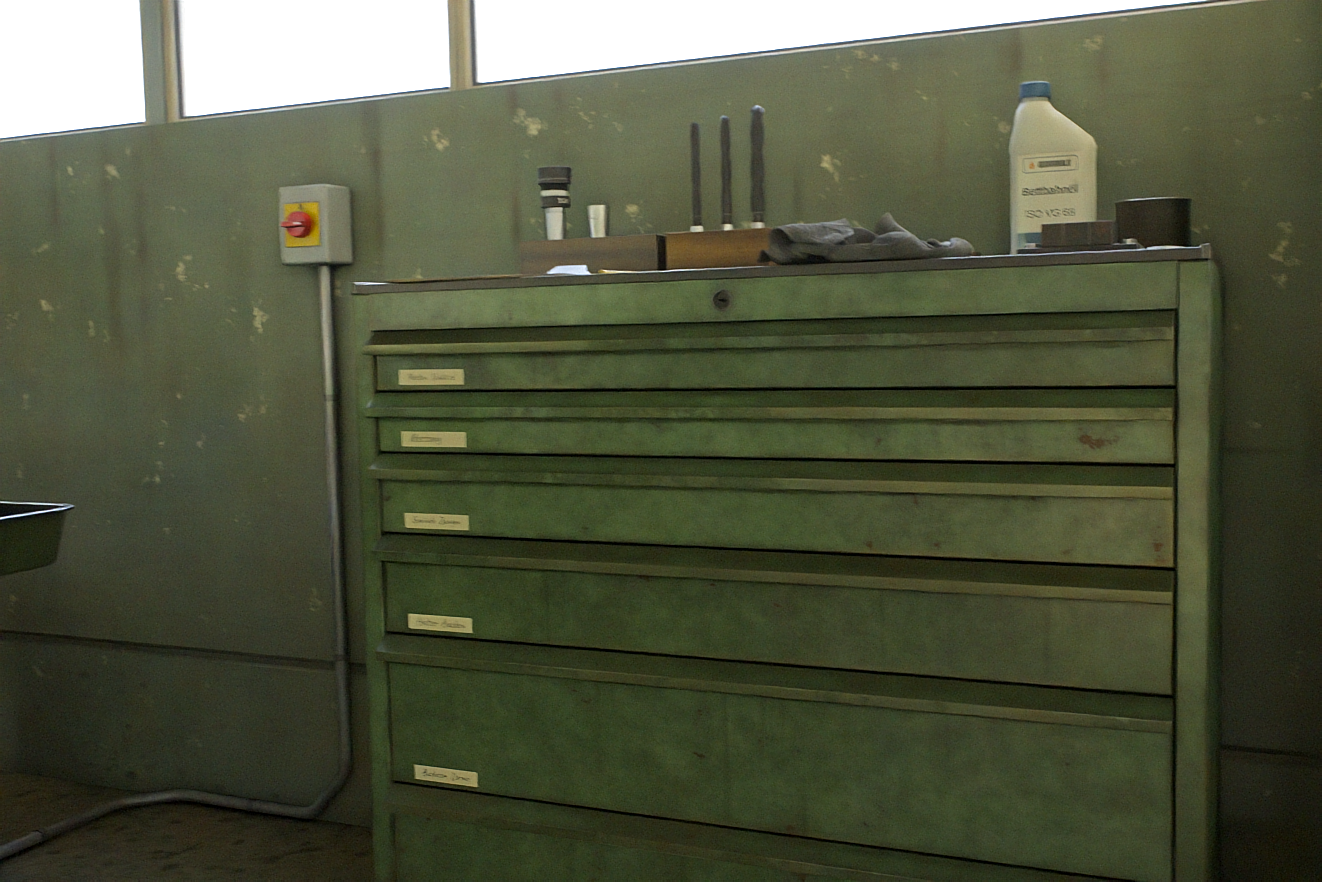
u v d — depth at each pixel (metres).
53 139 2.547
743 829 1.509
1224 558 1.764
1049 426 1.334
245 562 2.435
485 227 2.179
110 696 2.598
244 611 2.445
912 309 1.378
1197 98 1.734
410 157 2.226
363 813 2.371
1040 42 1.808
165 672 2.535
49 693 2.665
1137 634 1.316
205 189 2.407
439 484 1.632
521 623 1.600
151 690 2.553
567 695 1.582
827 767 1.457
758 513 1.467
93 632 2.603
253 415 2.402
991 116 1.841
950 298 1.361
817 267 1.417
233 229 2.388
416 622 1.661
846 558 1.427
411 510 1.652
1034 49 1.812
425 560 1.620
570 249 1.943
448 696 1.651
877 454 1.408
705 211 2.022
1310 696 1.734
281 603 2.409
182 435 2.473
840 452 1.424
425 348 1.597
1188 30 1.733
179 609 2.509
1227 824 1.788
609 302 1.517
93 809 2.426
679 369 1.492
